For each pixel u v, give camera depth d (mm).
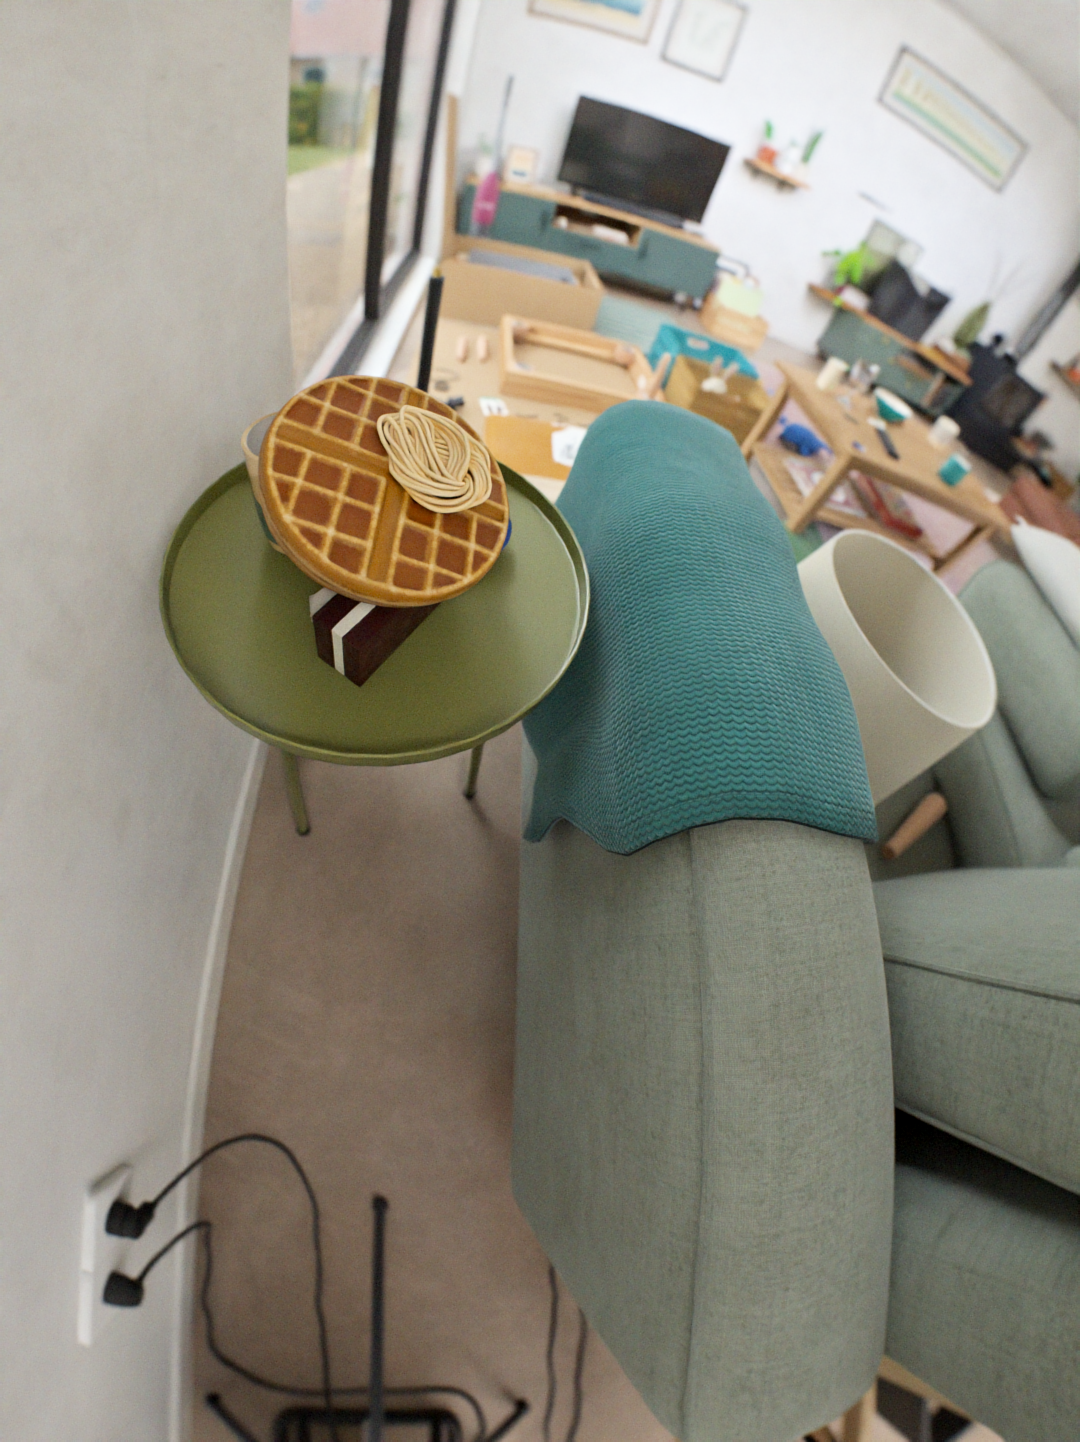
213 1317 313
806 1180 151
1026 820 485
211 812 609
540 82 1859
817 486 1256
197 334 379
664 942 271
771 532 406
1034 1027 140
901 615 632
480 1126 565
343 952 681
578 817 371
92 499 295
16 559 230
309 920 698
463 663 378
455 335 1846
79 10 104
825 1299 108
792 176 2021
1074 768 431
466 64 1505
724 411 1644
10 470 211
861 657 447
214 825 622
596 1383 307
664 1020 246
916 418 2982
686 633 337
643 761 312
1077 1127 91
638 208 2206
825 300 2736
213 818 617
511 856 811
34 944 248
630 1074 259
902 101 1451
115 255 237
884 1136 163
